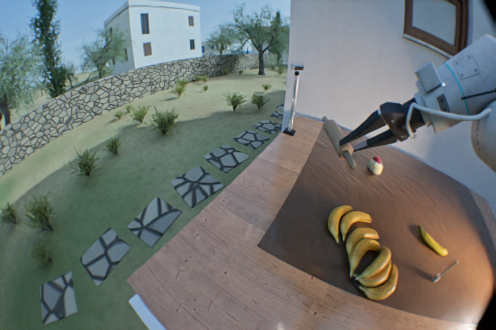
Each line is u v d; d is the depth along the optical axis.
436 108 0.122
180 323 0.246
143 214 1.461
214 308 0.280
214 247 0.408
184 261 0.372
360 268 0.308
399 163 0.658
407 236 0.332
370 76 0.832
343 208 0.448
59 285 0.688
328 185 0.576
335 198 0.521
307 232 0.428
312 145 0.816
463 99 0.074
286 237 0.423
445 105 0.106
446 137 0.544
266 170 0.664
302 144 0.825
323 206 0.499
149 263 0.357
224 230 0.452
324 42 0.929
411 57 0.566
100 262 0.989
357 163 0.679
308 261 0.357
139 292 0.290
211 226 0.463
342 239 0.391
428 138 0.666
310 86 1.158
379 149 0.779
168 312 0.263
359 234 0.361
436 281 0.166
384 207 0.452
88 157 1.826
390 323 0.161
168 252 0.389
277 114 3.497
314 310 0.254
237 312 0.272
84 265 0.923
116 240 1.192
